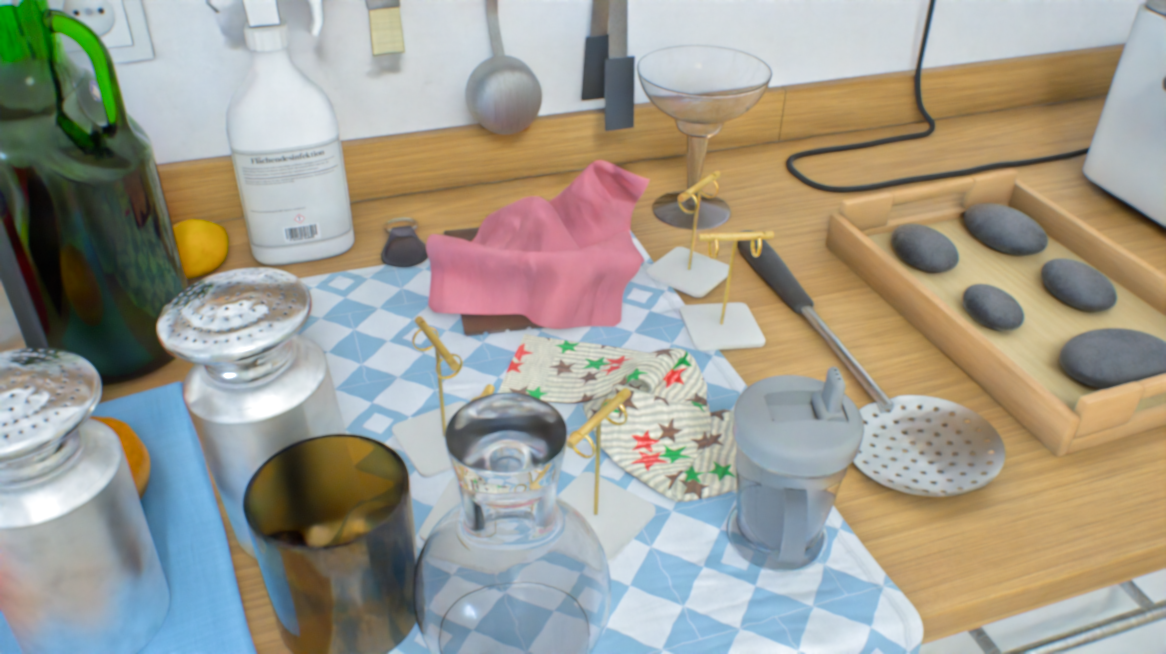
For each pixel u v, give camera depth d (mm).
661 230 925
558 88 982
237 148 798
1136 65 912
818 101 1070
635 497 638
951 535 622
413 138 943
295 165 813
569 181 1002
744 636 556
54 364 474
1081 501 648
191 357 494
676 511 635
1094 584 617
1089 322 800
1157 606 673
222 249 841
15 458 436
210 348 494
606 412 578
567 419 705
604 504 632
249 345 496
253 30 758
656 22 975
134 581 519
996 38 1122
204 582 579
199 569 587
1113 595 727
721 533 620
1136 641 789
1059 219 895
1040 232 874
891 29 1069
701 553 607
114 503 491
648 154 1039
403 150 946
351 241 884
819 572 595
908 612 571
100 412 700
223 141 903
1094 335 743
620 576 591
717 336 781
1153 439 698
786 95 1053
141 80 849
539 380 734
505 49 940
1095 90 1193
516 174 1001
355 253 885
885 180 1014
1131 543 619
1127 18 1168
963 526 629
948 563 604
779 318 812
